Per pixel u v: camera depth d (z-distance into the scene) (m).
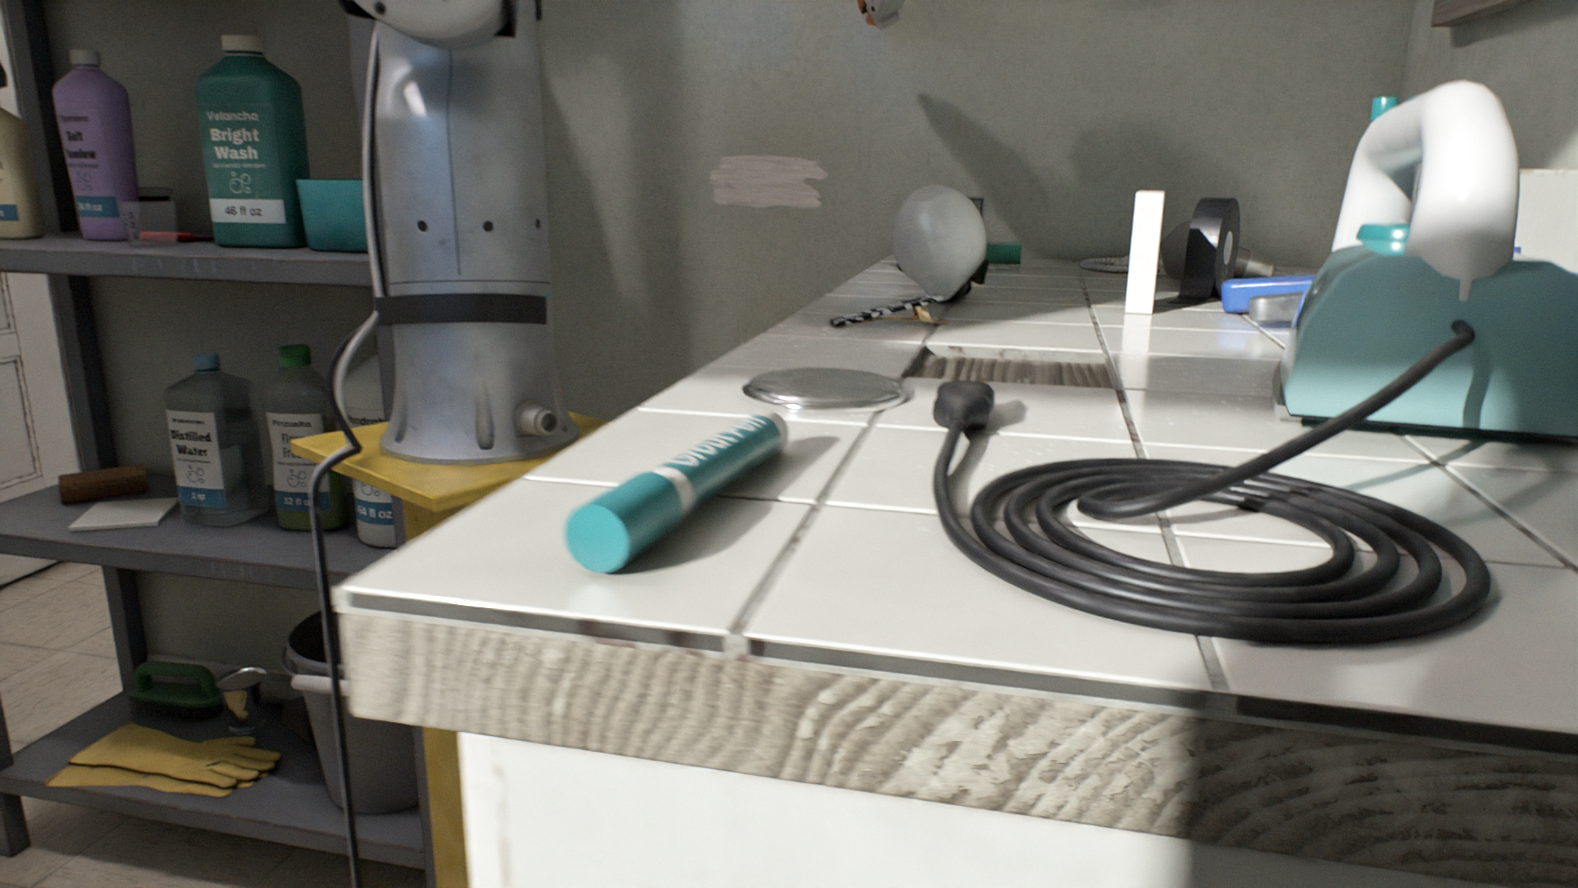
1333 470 0.391
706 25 1.285
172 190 1.479
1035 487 0.351
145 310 1.591
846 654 0.247
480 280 0.779
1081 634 0.253
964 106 1.237
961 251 0.812
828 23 1.251
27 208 1.386
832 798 0.263
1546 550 0.314
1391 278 0.414
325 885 1.491
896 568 0.293
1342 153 1.155
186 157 1.507
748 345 0.646
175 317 1.581
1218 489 0.314
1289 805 0.230
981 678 0.240
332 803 1.447
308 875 1.511
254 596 1.680
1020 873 0.256
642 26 1.304
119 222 1.374
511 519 0.330
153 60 1.481
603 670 0.264
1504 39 0.879
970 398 0.436
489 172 0.764
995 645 0.247
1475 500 0.357
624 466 0.387
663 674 0.260
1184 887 0.246
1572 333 0.397
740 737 0.259
